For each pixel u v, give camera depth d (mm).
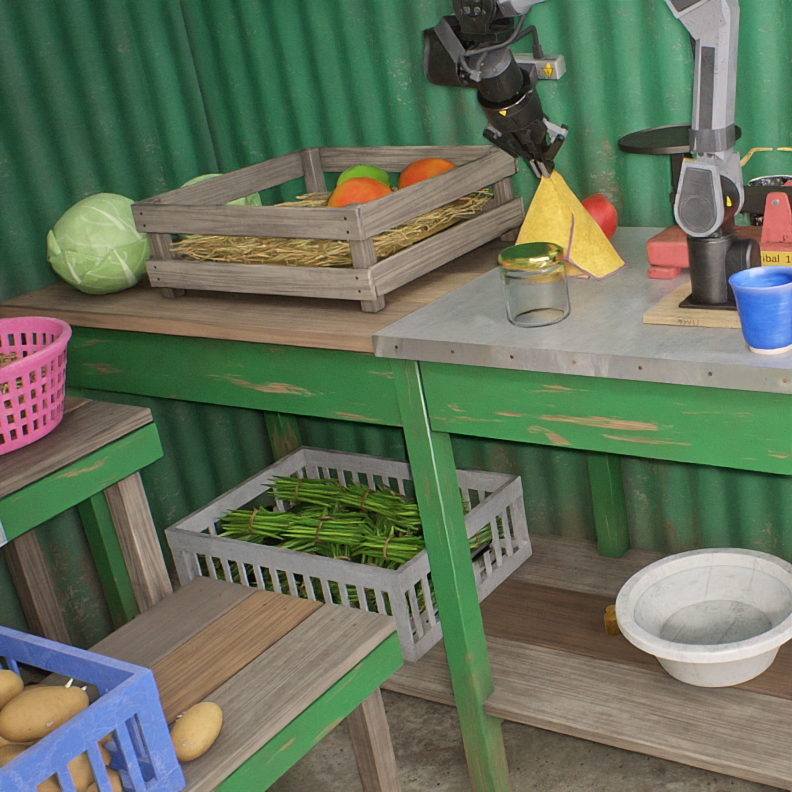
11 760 1307
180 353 1848
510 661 1935
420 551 1967
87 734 1288
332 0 2113
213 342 1804
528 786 1959
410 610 2019
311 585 2018
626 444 1521
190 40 2289
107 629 2237
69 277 1898
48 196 2060
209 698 1574
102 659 1384
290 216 1685
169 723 1536
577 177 2021
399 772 2025
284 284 1740
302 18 2157
